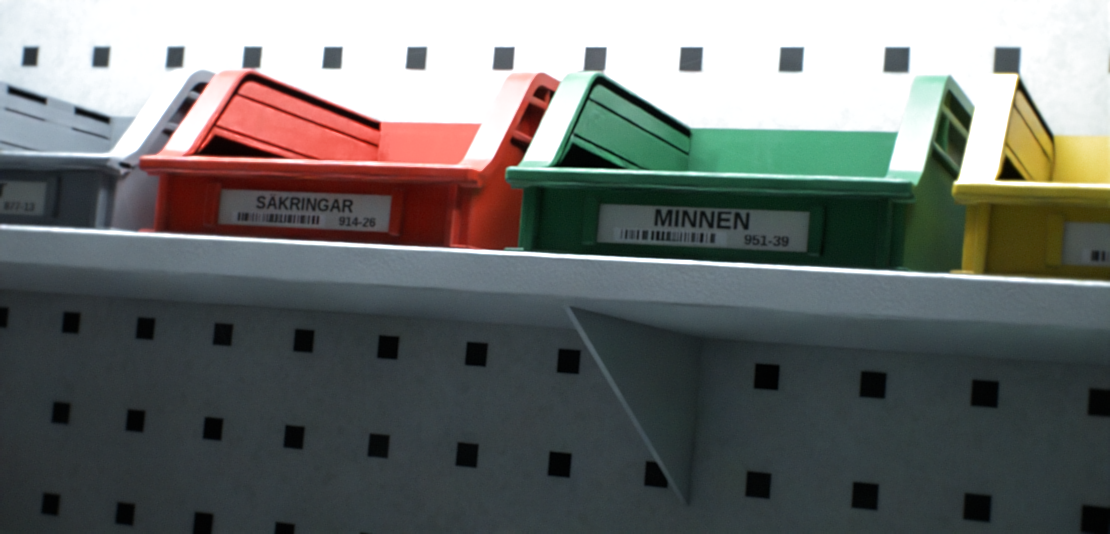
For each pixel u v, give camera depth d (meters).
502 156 0.504
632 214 0.467
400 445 0.650
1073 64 0.571
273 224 0.510
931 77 0.472
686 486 0.600
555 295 0.461
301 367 0.670
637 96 0.547
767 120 0.609
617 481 0.615
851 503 0.582
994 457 0.566
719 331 0.555
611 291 0.455
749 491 0.596
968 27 0.586
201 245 0.506
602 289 0.456
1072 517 0.555
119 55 0.721
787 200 0.451
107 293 0.679
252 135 0.566
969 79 0.584
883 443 0.581
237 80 0.556
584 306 0.486
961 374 0.573
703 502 0.602
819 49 0.605
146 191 0.549
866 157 0.575
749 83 0.613
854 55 0.600
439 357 0.648
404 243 0.490
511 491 0.630
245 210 0.514
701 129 0.598
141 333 0.700
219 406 0.683
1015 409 0.565
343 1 0.682
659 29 0.629
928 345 0.528
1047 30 0.576
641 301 0.452
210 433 0.682
